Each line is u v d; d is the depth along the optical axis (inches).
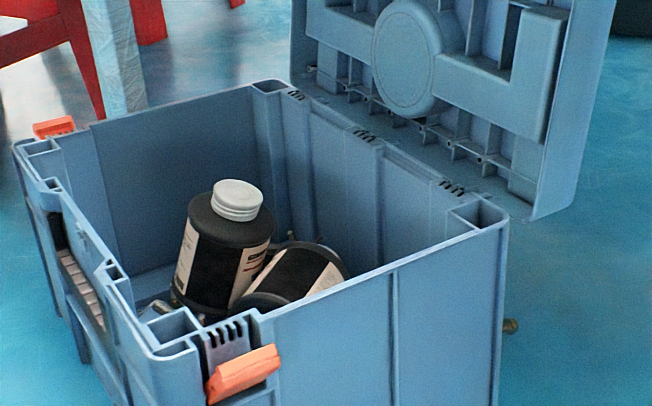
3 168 47.43
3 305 35.39
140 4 65.59
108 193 33.44
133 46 36.72
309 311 21.14
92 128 31.95
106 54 36.14
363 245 31.85
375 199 29.90
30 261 38.40
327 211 34.67
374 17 31.85
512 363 30.35
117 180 33.42
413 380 24.70
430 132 30.03
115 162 33.05
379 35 30.07
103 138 32.36
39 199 27.59
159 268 36.25
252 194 31.30
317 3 33.45
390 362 23.77
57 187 27.77
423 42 27.89
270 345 19.24
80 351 31.22
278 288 28.51
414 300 23.23
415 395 25.06
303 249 30.66
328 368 22.42
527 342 31.36
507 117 25.03
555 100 22.77
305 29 35.45
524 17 23.65
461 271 23.83
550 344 31.20
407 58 28.85
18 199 43.95
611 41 61.42
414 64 28.57
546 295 33.94
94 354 30.09
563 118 23.31
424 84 28.29
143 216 34.75
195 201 31.47
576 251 36.74
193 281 31.48
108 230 33.68
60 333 33.42
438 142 30.38
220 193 30.62
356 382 23.31
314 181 34.88
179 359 19.27
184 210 35.73
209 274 31.06
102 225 33.44
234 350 20.34
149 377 20.68
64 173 30.48
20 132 51.96
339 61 34.50
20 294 36.05
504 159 27.24
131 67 36.85
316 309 21.25
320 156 33.65
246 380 18.94
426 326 23.99
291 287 28.66
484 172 27.53
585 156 45.00
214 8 75.57
